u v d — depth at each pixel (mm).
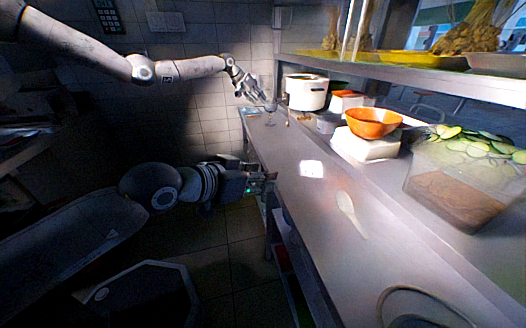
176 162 1469
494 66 348
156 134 1314
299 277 642
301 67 1323
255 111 1226
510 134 2704
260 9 1086
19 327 408
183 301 756
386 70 441
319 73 1297
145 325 691
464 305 315
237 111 1375
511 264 335
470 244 369
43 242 164
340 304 318
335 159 700
